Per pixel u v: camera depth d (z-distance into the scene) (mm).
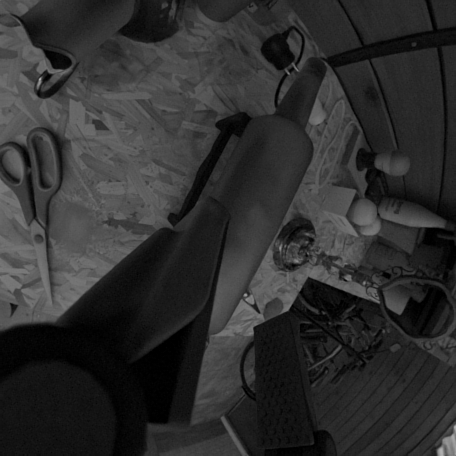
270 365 84
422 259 622
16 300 161
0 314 650
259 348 97
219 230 57
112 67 152
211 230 53
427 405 1000
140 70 168
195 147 230
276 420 60
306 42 256
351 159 383
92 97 154
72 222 182
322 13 210
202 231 51
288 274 415
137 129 190
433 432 801
